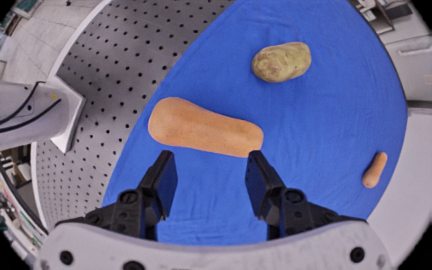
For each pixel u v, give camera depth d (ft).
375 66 0.751
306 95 0.674
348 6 0.655
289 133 0.683
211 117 0.486
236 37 0.603
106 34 0.523
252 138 0.502
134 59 0.566
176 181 0.316
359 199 0.902
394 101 0.862
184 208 0.668
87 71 0.537
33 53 2.039
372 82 0.753
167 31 0.566
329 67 0.677
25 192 1.364
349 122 0.738
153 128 0.439
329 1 0.628
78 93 0.531
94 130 0.578
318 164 0.734
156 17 0.565
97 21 0.496
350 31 0.678
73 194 0.588
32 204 1.348
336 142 0.737
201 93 0.617
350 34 0.680
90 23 0.489
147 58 0.573
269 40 0.621
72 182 0.582
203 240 0.710
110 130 0.589
